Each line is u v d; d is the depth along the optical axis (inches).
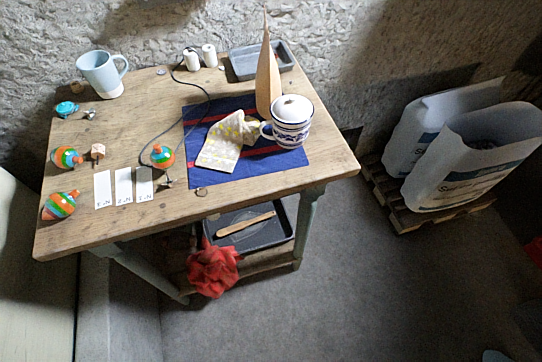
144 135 26.51
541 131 41.03
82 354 31.11
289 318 48.40
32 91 30.93
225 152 24.66
